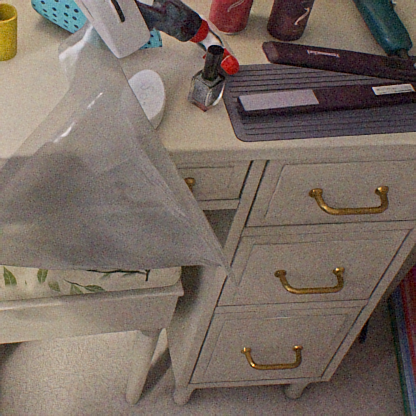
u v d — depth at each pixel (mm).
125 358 1634
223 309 1273
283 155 985
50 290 1203
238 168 1017
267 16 1127
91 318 1280
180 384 1460
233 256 1171
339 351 1405
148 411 1564
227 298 1249
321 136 982
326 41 1096
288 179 1035
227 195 1057
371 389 1603
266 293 1240
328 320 1315
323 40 1097
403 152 996
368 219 1118
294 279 1215
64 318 1271
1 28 1017
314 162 1018
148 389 1593
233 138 979
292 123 994
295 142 977
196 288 1306
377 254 1179
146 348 1391
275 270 1193
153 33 1057
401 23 1075
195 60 1066
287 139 979
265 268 1187
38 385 1593
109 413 1560
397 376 1622
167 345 1655
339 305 1288
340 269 1197
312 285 1231
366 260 1189
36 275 1198
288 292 1242
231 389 1597
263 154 982
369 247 1164
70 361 1627
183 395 1537
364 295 1270
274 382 1480
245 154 979
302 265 1188
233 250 1152
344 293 1255
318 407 1577
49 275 1199
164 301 1268
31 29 1098
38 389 1588
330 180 1043
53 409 1562
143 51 1075
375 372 1627
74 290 1209
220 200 1065
